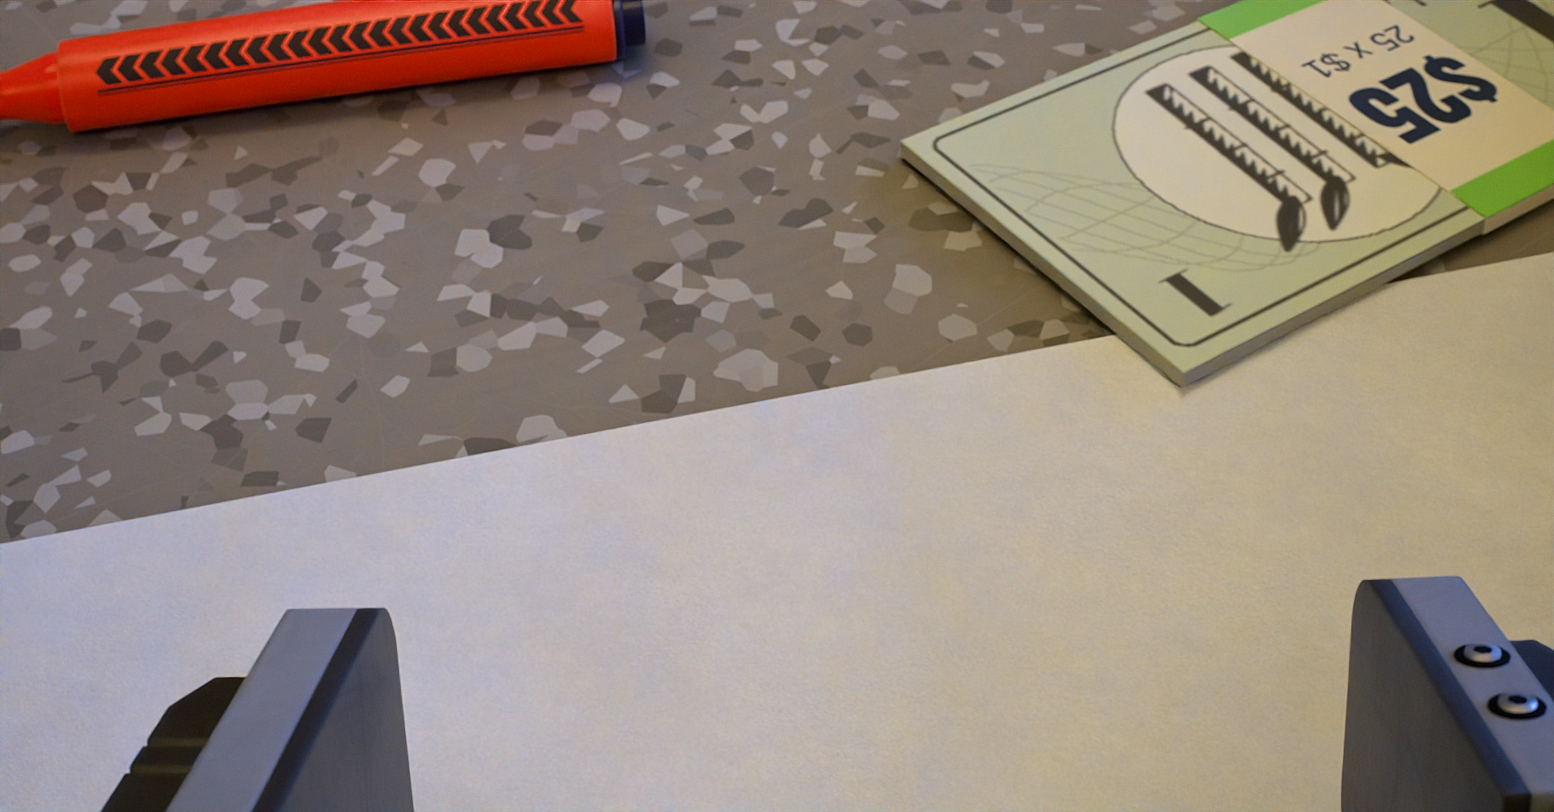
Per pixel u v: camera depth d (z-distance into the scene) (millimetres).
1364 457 293
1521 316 313
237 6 382
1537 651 145
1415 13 368
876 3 378
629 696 265
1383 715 144
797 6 377
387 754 150
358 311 320
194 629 273
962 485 290
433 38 351
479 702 264
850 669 267
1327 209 327
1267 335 307
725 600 276
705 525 286
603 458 295
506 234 332
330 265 328
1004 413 300
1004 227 326
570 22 354
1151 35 370
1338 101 348
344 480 293
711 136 350
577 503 289
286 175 345
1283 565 278
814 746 259
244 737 130
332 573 280
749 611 274
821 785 254
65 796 254
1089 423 298
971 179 334
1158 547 281
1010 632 271
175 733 140
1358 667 151
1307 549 280
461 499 290
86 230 336
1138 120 345
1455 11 369
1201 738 258
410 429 301
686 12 377
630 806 253
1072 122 345
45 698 265
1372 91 350
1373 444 294
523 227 333
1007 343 312
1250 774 254
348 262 328
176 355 313
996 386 304
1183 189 331
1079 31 371
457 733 261
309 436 300
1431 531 282
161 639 272
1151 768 255
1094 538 283
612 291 322
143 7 383
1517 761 120
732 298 320
